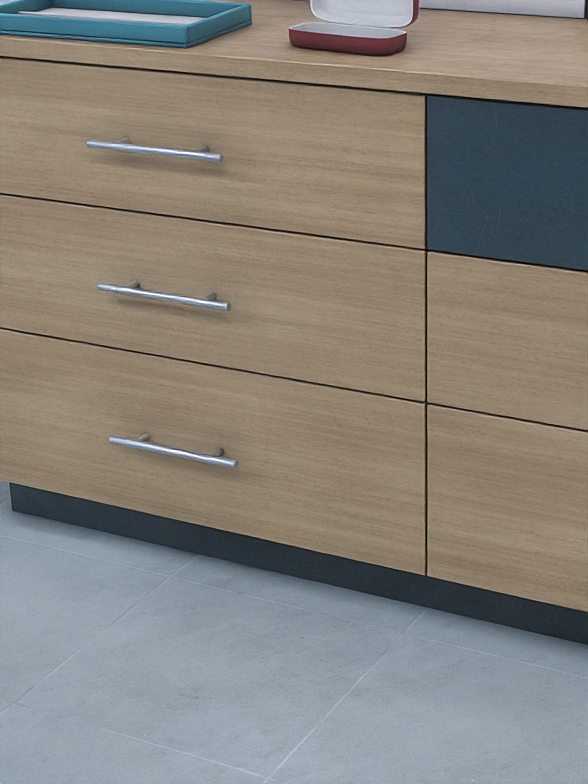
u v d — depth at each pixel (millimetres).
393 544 2512
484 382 2346
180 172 2463
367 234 2352
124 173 2511
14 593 2683
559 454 2329
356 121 2300
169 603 2640
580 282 2226
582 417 2293
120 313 2605
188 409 2607
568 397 2292
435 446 2419
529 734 2288
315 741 2288
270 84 2343
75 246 2601
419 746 2270
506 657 2468
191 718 2347
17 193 2619
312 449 2522
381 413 2443
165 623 2585
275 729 2317
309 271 2418
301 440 2526
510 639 2513
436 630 2543
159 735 2311
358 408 2459
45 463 2786
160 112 2444
